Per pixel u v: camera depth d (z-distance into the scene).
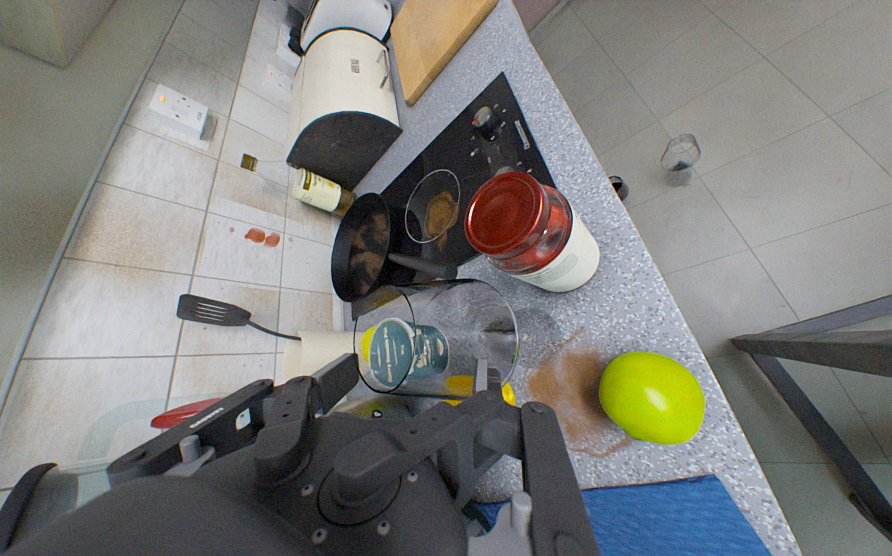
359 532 0.052
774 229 0.724
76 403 0.312
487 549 0.053
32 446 0.277
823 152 0.678
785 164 0.726
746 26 0.826
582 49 1.233
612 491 0.224
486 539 0.055
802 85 0.721
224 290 0.484
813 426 0.552
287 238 0.620
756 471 0.172
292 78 0.840
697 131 0.882
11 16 0.344
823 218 0.663
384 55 0.606
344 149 0.606
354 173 0.679
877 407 0.562
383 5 0.696
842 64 0.671
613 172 1.055
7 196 0.329
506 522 0.059
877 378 0.568
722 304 0.777
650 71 1.013
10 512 0.153
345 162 0.641
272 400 0.115
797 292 0.677
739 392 0.723
